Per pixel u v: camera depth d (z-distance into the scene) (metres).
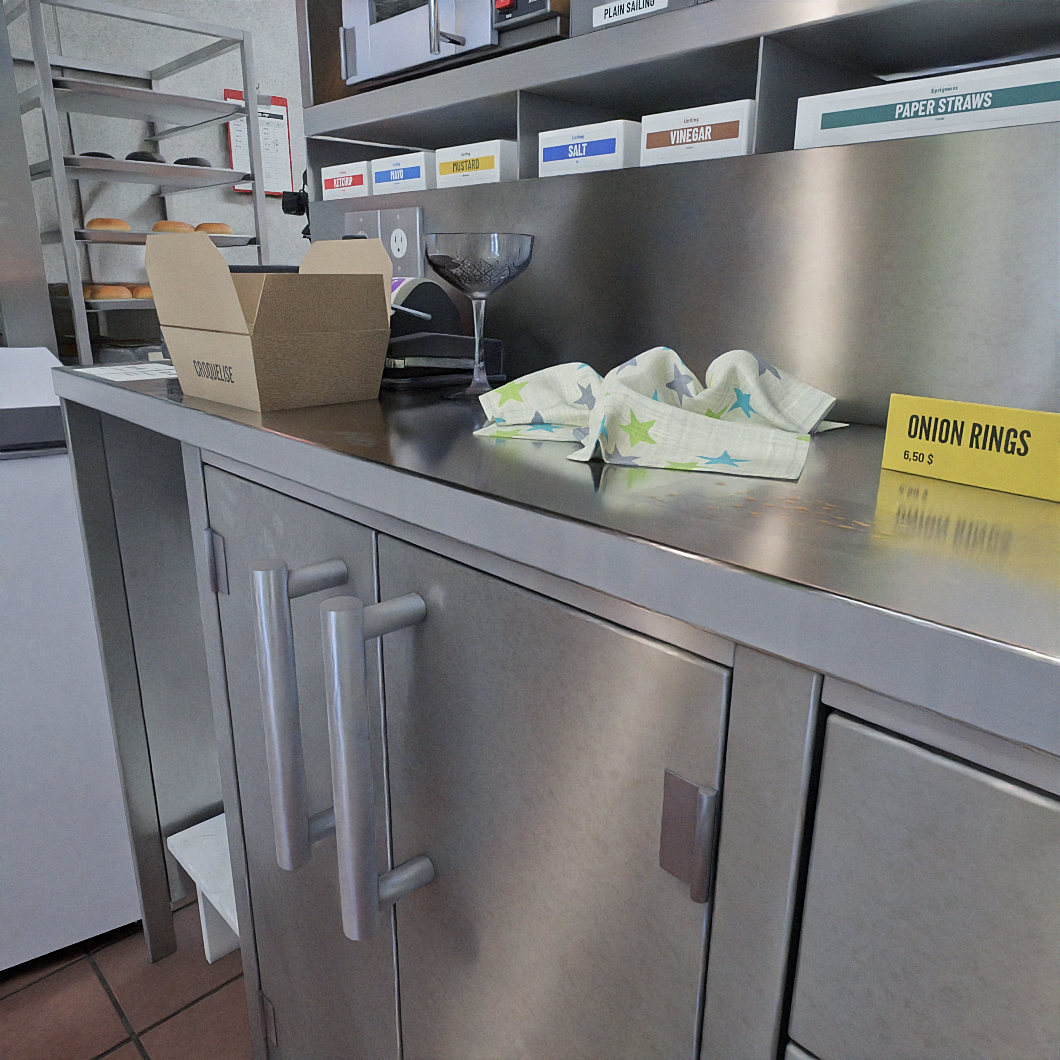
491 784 0.513
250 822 0.840
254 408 0.711
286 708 0.577
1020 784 0.286
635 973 0.448
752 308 0.722
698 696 0.378
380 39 1.027
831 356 0.678
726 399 0.614
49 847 1.216
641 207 0.785
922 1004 0.325
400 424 0.652
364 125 1.107
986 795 0.291
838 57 0.745
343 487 0.561
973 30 0.660
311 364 0.722
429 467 0.509
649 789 0.412
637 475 0.492
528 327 0.927
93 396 0.920
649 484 0.471
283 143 2.940
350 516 0.574
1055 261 0.553
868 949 0.338
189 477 0.771
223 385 0.738
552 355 0.908
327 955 0.760
